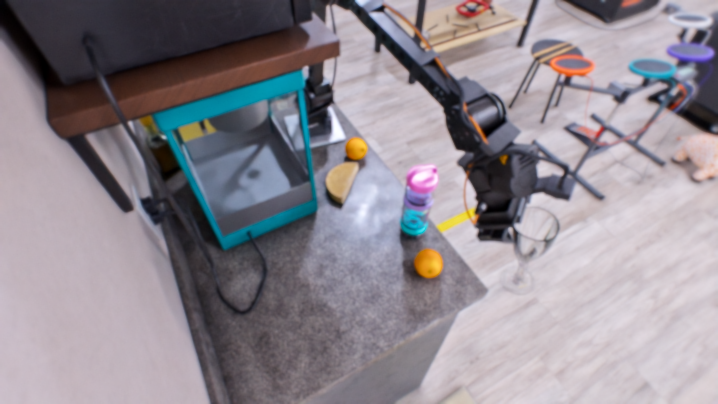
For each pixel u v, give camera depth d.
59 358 0.291
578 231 2.100
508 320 1.785
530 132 2.607
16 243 0.299
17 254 0.294
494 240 0.648
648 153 2.445
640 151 2.489
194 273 0.931
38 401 0.249
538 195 2.259
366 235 1.001
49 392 0.263
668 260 1.988
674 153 2.484
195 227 0.789
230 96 0.668
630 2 3.403
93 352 0.345
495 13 3.185
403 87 2.925
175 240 0.907
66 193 0.435
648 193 2.271
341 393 0.977
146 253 0.668
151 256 0.693
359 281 0.919
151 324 0.535
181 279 0.812
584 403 1.568
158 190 0.969
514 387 1.605
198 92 0.532
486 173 0.585
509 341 1.724
